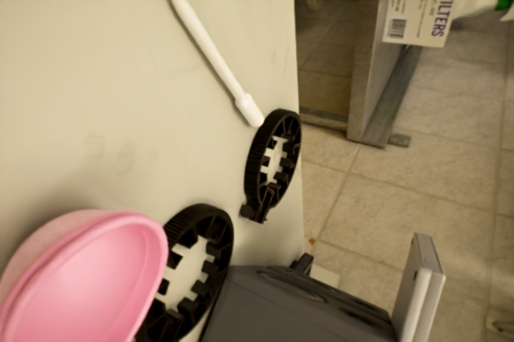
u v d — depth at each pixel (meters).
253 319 0.272
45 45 0.113
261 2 0.229
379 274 0.600
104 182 0.152
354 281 0.598
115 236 0.148
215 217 0.251
